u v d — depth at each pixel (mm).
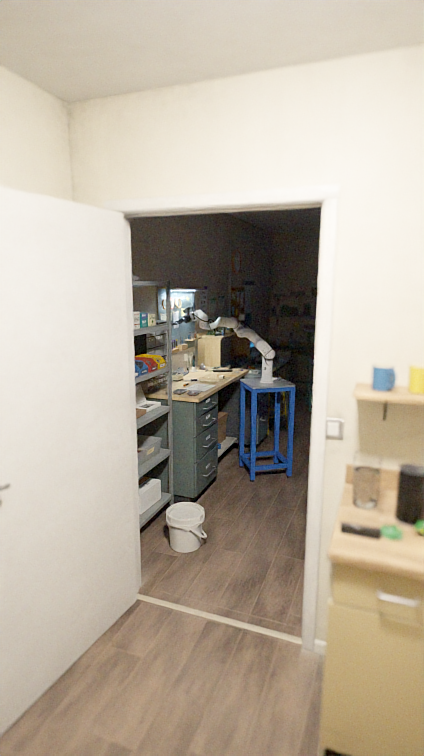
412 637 1461
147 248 3712
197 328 4799
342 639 1550
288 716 1871
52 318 1811
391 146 1702
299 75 1767
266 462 4556
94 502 2144
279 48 1639
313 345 7275
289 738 1780
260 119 1848
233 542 3136
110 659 2152
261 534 3238
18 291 1657
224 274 5438
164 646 2231
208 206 1991
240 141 1892
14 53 1682
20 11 1423
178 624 2376
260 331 7142
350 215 1795
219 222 5159
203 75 1852
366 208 1771
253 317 6720
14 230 1618
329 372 1938
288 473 4173
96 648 2217
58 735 1788
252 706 1915
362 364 1884
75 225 1873
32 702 1911
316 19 1459
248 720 1853
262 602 2543
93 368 2050
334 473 2013
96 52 1672
